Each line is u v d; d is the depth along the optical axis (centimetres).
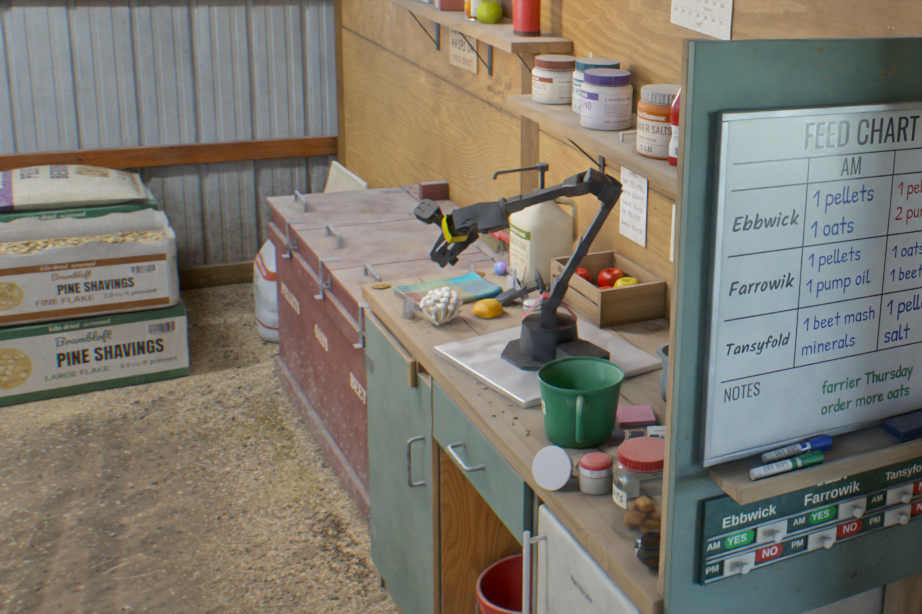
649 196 317.0
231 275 564.5
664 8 300.7
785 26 257.9
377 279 352.3
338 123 571.1
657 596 195.6
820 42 182.0
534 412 256.7
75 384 445.3
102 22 512.1
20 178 469.1
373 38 511.0
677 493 188.7
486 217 269.3
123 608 327.5
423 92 462.6
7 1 492.8
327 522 376.0
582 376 253.2
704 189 177.0
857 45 186.1
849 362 200.6
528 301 314.0
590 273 331.4
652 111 267.9
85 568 343.9
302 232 399.6
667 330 307.2
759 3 265.3
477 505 294.9
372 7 507.9
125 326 450.6
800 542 204.8
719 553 194.9
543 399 242.0
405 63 477.7
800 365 194.6
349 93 550.2
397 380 303.1
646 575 201.1
